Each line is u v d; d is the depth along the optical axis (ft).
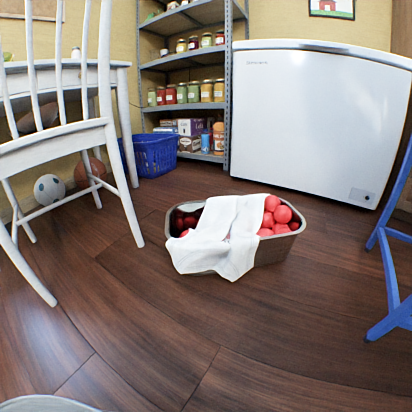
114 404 0.625
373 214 2.503
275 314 1.268
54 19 1.697
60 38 0.683
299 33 2.878
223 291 1.508
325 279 1.514
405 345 0.686
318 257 1.791
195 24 3.567
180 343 1.084
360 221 2.344
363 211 2.606
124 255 1.881
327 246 1.932
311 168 2.737
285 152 2.857
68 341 0.941
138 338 1.090
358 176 2.336
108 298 1.377
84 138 1.241
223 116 5.043
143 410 0.628
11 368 0.563
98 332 1.076
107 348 0.975
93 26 2.508
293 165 2.885
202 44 3.114
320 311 1.222
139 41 3.774
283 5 2.612
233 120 3.068
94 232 2.219
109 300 1.360
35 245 1.868
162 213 2.666
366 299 1.206
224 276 1.488
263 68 2.347
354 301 1.226
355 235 2.061
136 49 3.755
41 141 0.954
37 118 0.871
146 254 1.913
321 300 1.316
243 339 1.106
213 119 5.097
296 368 0.850
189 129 4.283
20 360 0.649
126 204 1.724
